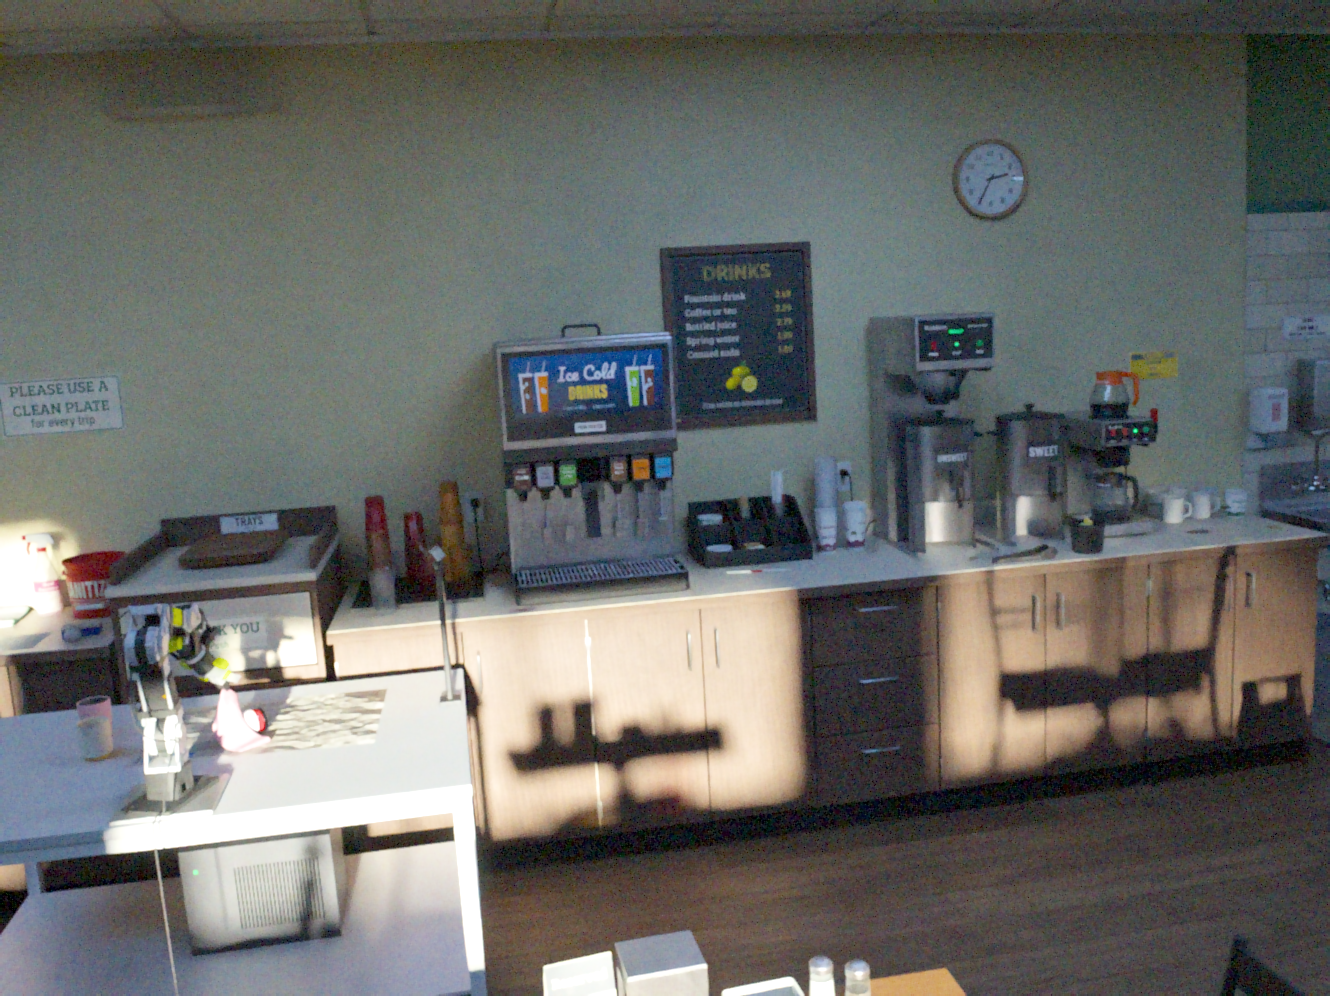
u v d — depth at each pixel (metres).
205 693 3.554
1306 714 4.260
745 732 3.879
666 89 4.240
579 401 3.784
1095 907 3.399
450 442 4.287
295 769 2.793
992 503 4.663
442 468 4.295
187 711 3.274
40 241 3.945
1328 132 4.726
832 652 3.893
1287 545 4.103
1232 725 4.209
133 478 4.110
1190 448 4.817
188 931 3.096
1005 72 4.451
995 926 3.332
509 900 3.652
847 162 4.395
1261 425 4.756
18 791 2.732
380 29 3.961
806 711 3.907
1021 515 4.429
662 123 4.255
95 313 4.009
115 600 3.486
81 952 3.007
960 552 4.185
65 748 3.016
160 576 3.628
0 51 3.836
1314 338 4.840
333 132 4.062
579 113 4.199
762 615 3.831
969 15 4.223
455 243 4.189
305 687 3.445
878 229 4.453
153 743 2.583
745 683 3.854
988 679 4.008
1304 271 4.793
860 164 4.404
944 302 4.540
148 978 2.869
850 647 3.901
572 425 3.792
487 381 4.278
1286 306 4.801
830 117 4.359
